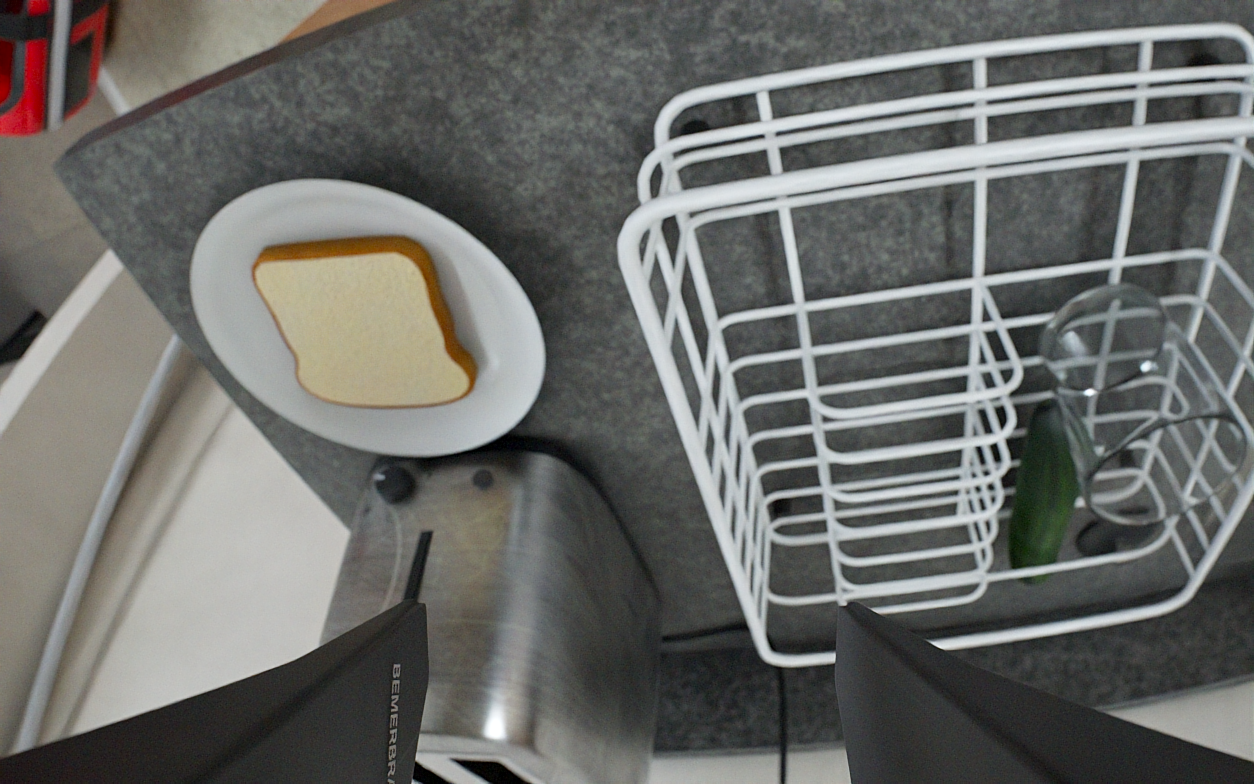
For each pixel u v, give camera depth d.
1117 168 0.311
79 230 1.482
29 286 1.613
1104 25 0.264
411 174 0.339
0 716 0.806
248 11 1.132
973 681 0.068
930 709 0.068
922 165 0.203
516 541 0.414
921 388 0.423
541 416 0.458
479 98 0.310
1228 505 0.497
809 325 0.394
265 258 0.353
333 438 0.454
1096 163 0.287
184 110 0.313
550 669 0.382
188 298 0.401
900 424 0.447
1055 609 0.620
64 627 0.850
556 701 0.378
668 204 0.218
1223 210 0.294
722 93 0.279
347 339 0.392
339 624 0.400
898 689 0.076
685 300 0.386
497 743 0.350
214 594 0.919
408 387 0.417
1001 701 0.062
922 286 0.344
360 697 0.073
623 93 0.306
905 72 0.290
